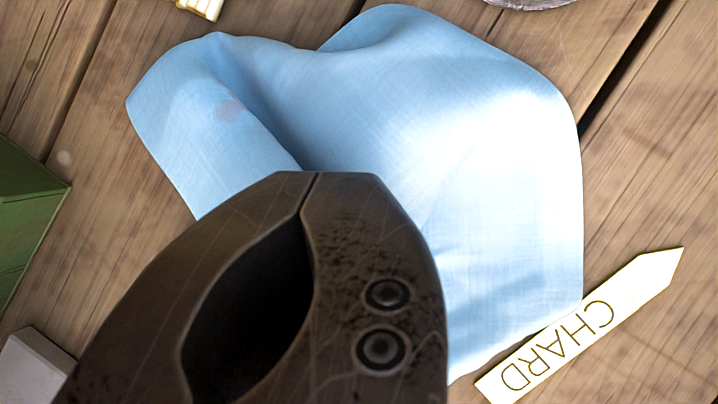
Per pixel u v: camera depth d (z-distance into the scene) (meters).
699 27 0.194
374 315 0.092
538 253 0.211
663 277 0.204
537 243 0.212
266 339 0.127
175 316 0.095
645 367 0.211
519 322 0.209
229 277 0.107
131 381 0.085
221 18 0.230
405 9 0.208
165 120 0.215
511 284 0.213
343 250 0.108
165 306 0.097
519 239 0.213
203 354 0.099
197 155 0.206
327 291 0.097
